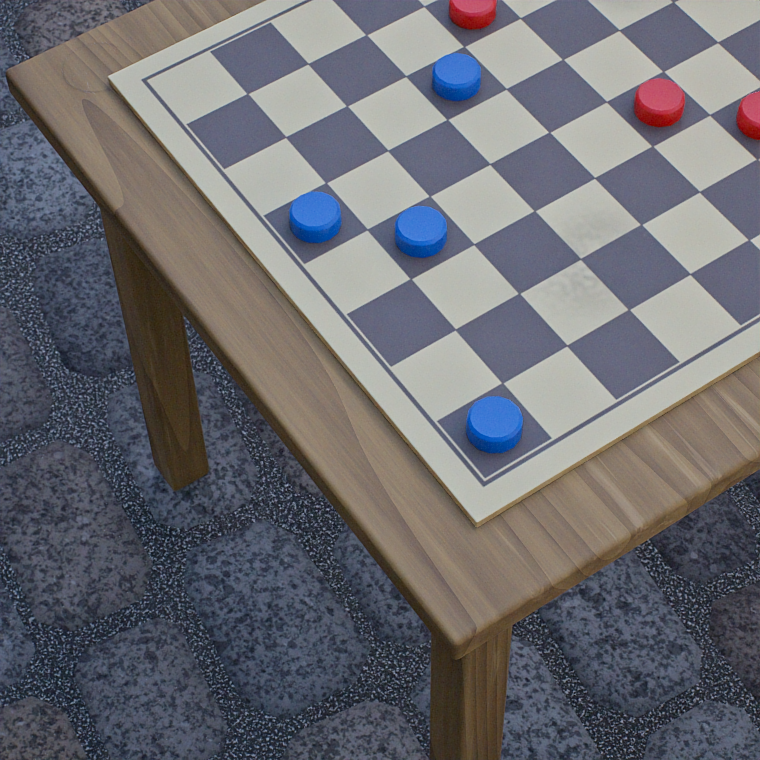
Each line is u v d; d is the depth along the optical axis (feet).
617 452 3.388
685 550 5.007
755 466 3.413
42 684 4.826
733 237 3.643
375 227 3.672
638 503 3.326
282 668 4.823
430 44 3.956
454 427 3.401
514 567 3.256
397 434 3.418
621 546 3.302
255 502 5.128
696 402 3.447
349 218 3.687
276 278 3.604
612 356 3.486
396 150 3.787
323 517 5.098
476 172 3.750
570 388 3.446
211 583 4.970
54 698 4.803
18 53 6.123
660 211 3.684
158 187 3.767
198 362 5.401
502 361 3.483
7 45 6.145
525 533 3.295
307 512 5.108
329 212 3.641
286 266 3.620
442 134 3.809
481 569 3.255
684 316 3.536
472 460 3.360
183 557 5.033
